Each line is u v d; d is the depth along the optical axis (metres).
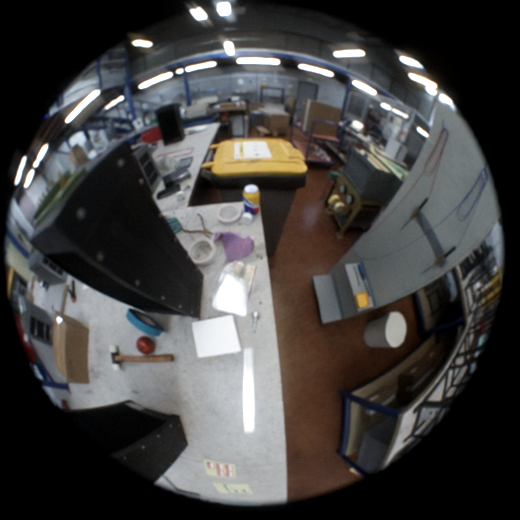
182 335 0.416
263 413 0.293
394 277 0.577
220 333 0.392
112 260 0.133
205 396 0.318
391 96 1.939
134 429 0.108
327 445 0.497
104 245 0.120
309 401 0.836
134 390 0.281
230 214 0.668
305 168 0.700
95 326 0.376
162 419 0.215
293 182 0.723
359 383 0.856
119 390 0.259
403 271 0.514
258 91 4.407
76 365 0.193
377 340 0.898
